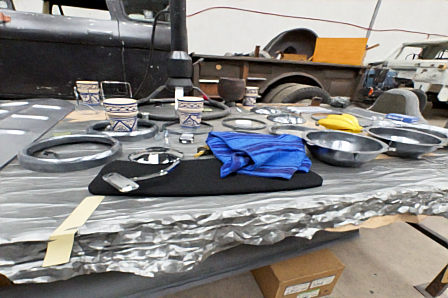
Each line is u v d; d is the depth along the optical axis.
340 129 0.744
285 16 5.592
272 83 3.238
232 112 1.012
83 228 0.285
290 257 0.891
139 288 0.709
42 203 0.329
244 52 5.767
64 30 1.932
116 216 0.312
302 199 0.378
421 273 1.083
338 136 0.608
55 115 0.773
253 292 0.946
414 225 1.019
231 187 0.386
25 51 1.940
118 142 0.512
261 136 0.585
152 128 0.631
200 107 0.701
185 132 0.660
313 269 0.845
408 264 1.129
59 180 0.391
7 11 1.837
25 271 0.263
